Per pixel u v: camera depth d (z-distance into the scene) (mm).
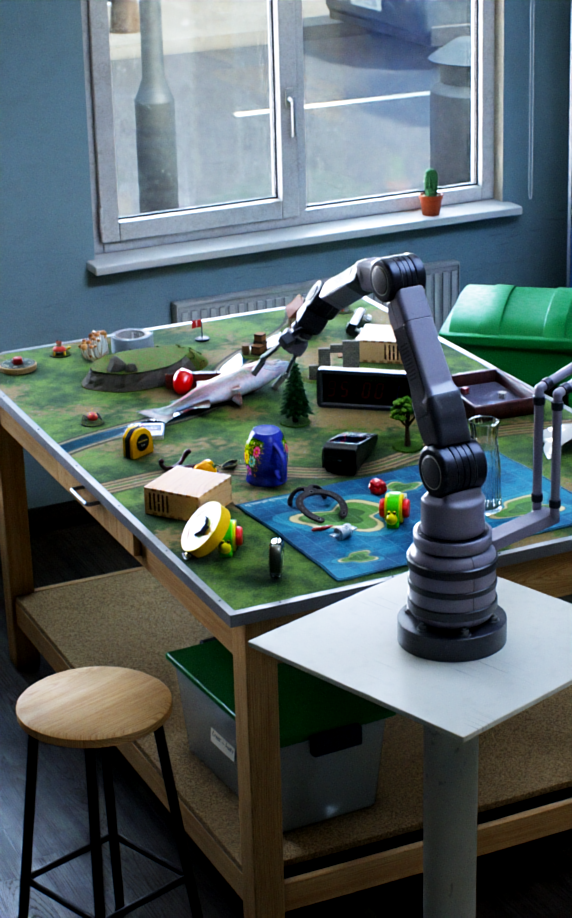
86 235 6357
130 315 6511
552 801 4966
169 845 4816
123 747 4936
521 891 4593
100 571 6336
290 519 4361
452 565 3621
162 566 4427
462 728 3430
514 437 4809
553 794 4997
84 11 6177
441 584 3635
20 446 5497
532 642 3732
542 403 3745
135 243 6499
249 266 6643
